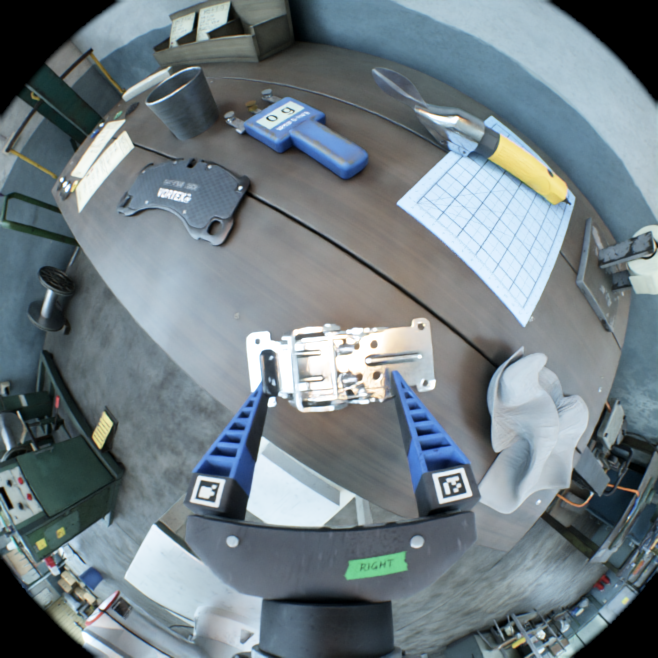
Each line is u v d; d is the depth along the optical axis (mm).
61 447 700
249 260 225
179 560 205
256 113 222
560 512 723
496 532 212
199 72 140
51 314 909
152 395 1033
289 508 693
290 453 220
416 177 224
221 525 86
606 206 196
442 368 219
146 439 1030
